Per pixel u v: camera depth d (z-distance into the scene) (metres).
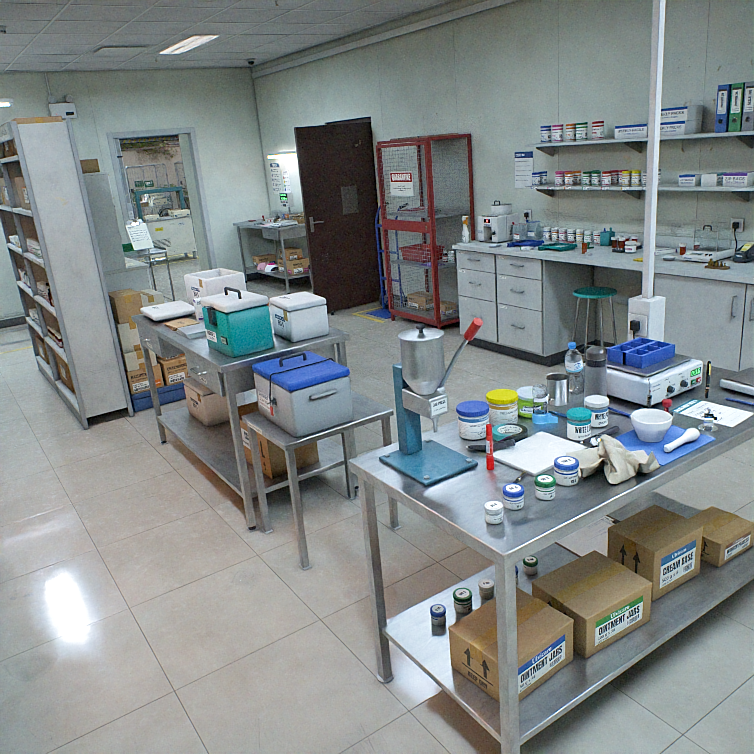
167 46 7.165
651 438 2.097
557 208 5.668
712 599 2.351
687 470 1.999
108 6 5.106
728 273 3.976
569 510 1.787
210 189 9.576
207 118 9.340
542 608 2.154
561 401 2.447
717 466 3.687
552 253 5.079
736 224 4.440
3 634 2.856
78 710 2.422
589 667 2.106
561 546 2.716
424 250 6.703
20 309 8.590
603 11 4.886
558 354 5.445
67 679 2.573
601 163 5.210
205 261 10.370
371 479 2.086
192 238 12.740
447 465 2.061
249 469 3.678
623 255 4.769
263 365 3.165
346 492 3.765
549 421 2.320
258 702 2.386
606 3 4.851
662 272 4.284
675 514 2.502
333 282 7.731
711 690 2.267
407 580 2.970
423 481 1.980
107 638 2.776
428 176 6.128
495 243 5.752
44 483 4.198
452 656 2.134
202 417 4.331
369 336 6.724
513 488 1.816
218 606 2.911
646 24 4.646
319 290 7.650
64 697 2.487
